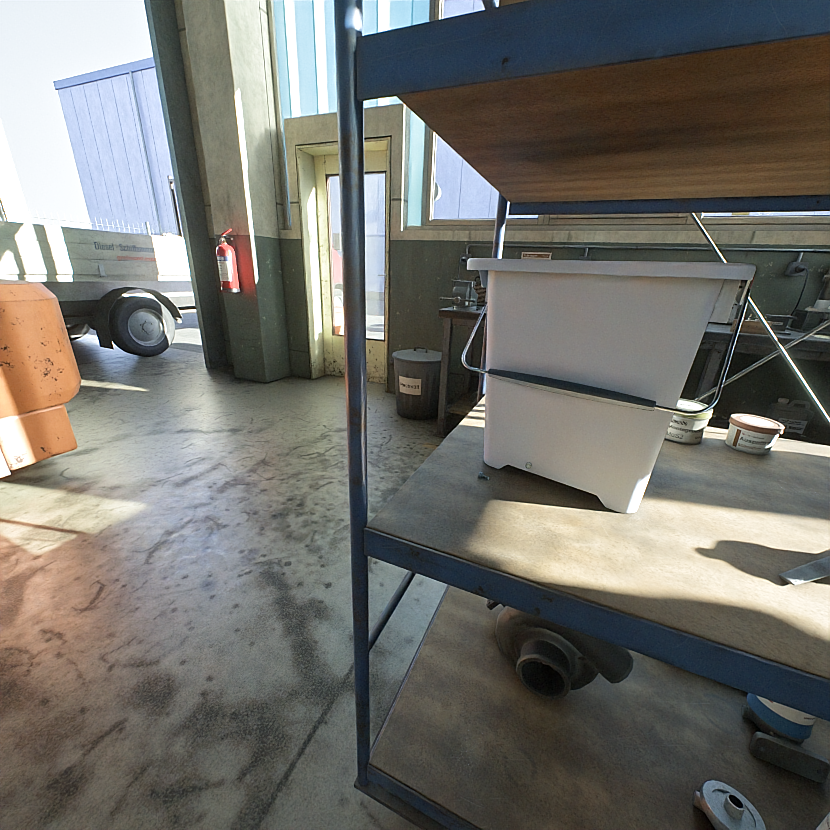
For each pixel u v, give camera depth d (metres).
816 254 2.143
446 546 0.466
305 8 2.890
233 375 3.924
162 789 0.834
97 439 2.419
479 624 0.972
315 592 1.355
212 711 0.982
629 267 0.419
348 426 0.453
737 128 0.421
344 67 0.325
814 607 0.401
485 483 0.610
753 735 0.727
